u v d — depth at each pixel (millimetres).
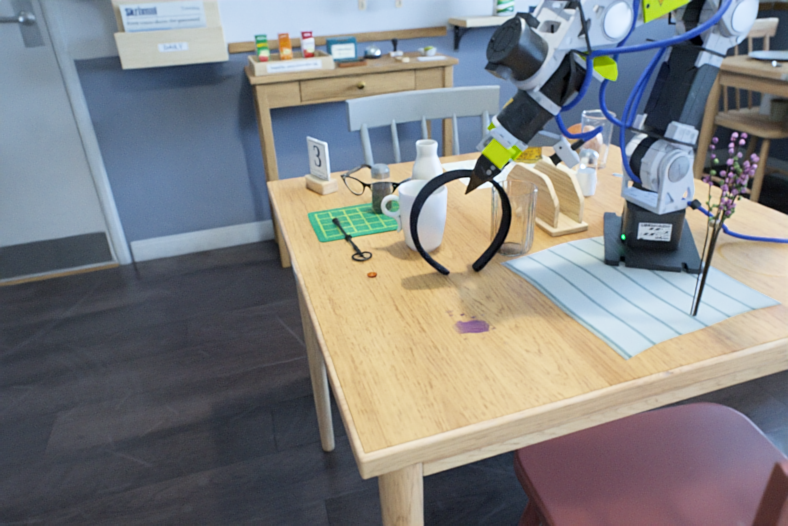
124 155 2324
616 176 1122
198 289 2269
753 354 616
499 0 2392
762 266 776
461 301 727
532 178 920
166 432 1556
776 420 1508
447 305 720
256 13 2254
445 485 1362
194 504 1339
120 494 1373
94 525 1297
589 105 2919
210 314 2096
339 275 802
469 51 2597
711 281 744
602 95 702
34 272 2395
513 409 546
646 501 775
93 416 1625
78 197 2325
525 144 685
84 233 2393
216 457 1468
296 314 2074
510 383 581
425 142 1001
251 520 1293
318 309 723
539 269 792
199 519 1301
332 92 2153
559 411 554
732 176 564
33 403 1686
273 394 1683
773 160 3147
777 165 3125
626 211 813
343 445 1490
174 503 1343
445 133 2369
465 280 775
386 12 2409
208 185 2484
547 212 895
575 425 635
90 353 1904
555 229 885
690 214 942
